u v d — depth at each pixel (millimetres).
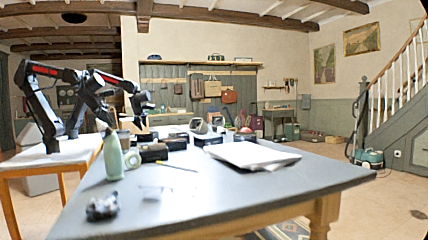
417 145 2277
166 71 4163
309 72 5305
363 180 565
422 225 1304
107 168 617
